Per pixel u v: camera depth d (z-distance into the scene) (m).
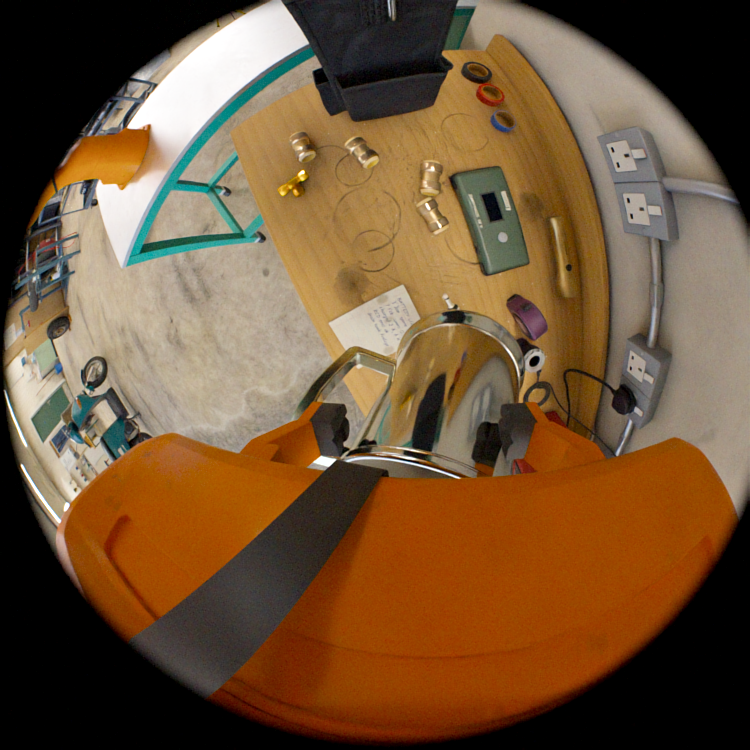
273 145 0.255
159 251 0.408
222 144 0.708
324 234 0.342
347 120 0.240
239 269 1.102
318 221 0.331
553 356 0.433
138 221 0.250
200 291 1.153
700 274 0.081
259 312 1.228
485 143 0.251
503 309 0.393
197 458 0.050
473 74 0.161
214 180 0.681
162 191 0.248
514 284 0.369
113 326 1.249
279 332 1.287
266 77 0.154
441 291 0.384
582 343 0.415
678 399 0.164
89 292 1.028
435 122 0.240
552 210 0.295
